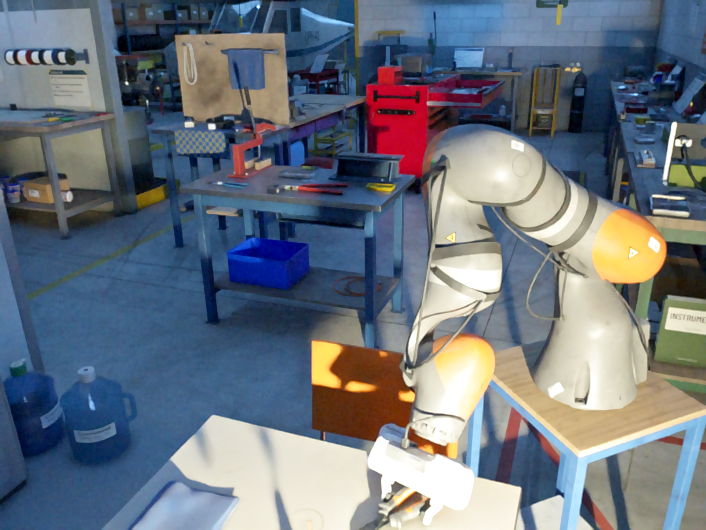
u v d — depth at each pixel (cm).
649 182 264.6
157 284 390.8
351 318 342.0
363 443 240.2
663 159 302.1
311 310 352.3
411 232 479.6
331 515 108.9
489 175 97.7
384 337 320.8
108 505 210.4
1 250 237.8
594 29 850.6
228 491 114.9
